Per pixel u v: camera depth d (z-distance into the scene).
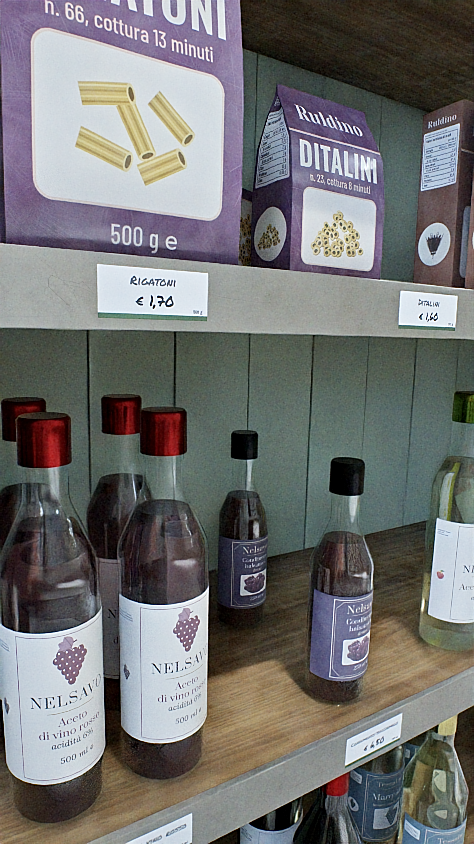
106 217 0.300
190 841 0.363
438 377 0.920
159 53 0.301
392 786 0.677
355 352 0.815
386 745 0.459
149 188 0.309
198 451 0.701
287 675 0.510
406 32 0.600
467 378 0.962
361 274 0.501
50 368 0.590
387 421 0.873
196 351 0.678
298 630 0.589
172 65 0.306
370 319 0.378
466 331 0.433
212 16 0.317
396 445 0.892
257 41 0.630
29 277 0.260
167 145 0.310
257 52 0.656
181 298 0.302
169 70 0.305
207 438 0.705
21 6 0.263
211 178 0.328
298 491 0.798
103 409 0.428
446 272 0.563
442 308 0.413
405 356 0.873
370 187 0.493
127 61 0.292
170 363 0.664
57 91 0.276
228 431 0.720
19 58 0.265
